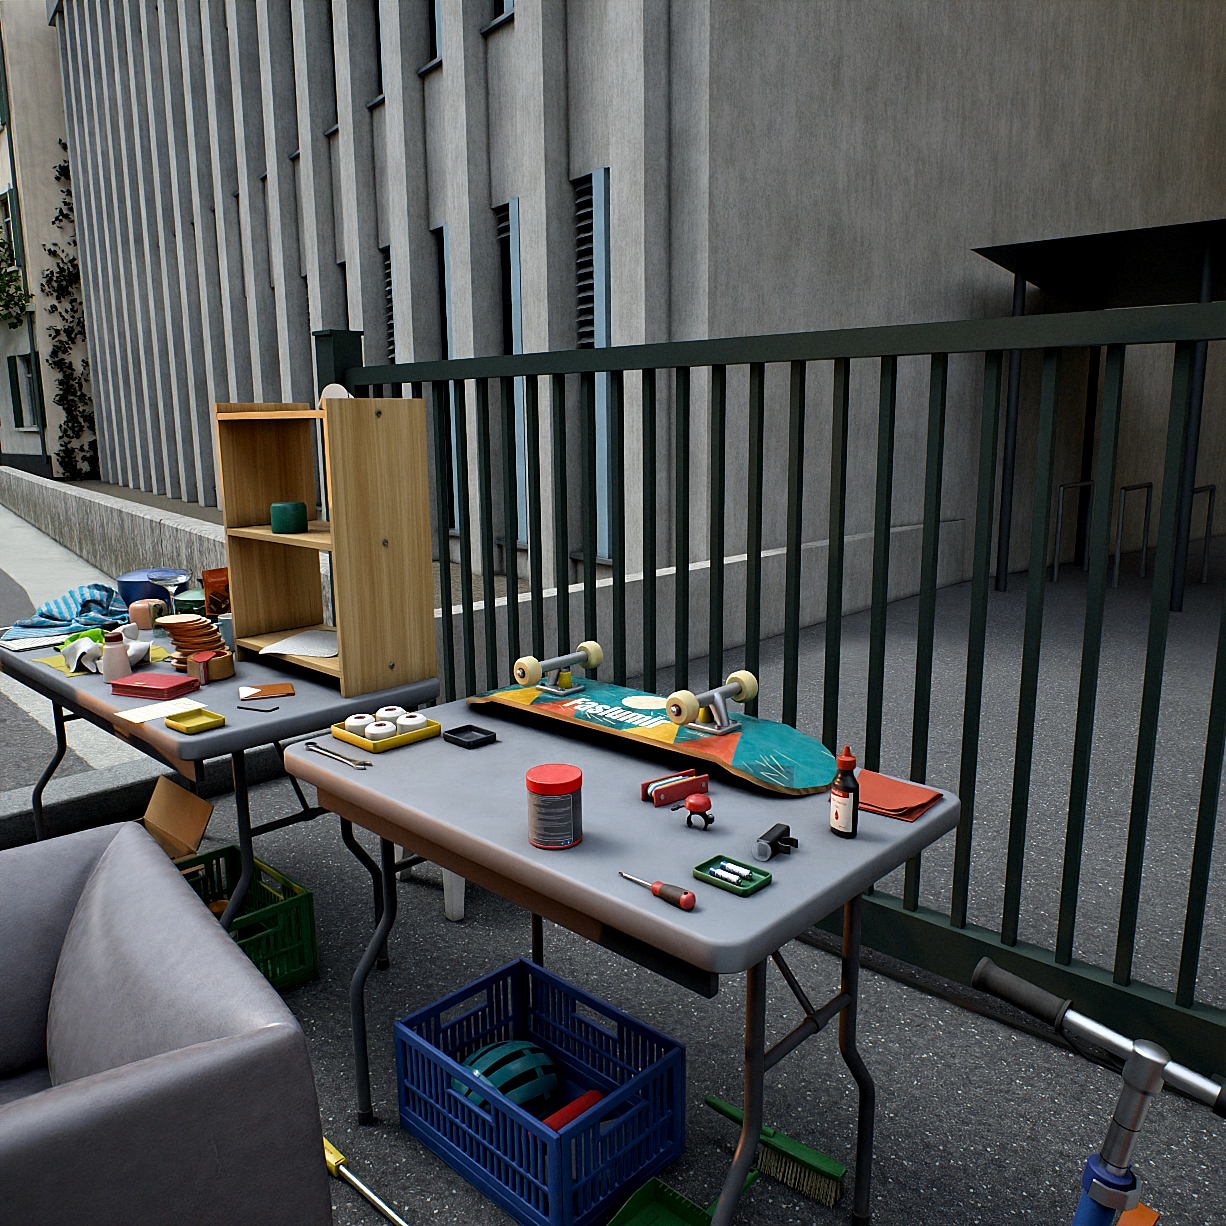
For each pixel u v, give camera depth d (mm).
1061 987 2025
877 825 1380
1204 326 1676
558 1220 1550
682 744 1572
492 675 3225
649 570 2673
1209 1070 1845
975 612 2055
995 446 1991
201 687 2175
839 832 1342
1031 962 2063
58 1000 1213
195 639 2291
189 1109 908
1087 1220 1026
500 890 1405
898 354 2074
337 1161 1730
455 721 1878
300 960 2411
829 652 2317
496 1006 2000
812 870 1246
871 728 2269
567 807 1305
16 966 1292
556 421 2837
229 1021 1009
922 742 2184
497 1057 1849
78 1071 1099
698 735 1608
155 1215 898
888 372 2110
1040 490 1926
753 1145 1306
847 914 1442
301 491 2471
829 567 2283
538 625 3030
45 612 2793
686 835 1355
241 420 2335
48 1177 836
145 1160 887
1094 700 1931
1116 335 1774
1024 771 2032
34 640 2623
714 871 1219
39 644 2574
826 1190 1687
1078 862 1992
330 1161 1732
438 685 2215
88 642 2323
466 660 3304
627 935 1233
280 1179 972
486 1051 1882
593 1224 1618
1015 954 2085
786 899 1172
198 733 1853
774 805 1456
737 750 1545
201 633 2295
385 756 1687
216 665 2217
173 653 2342
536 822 1313
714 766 1621
